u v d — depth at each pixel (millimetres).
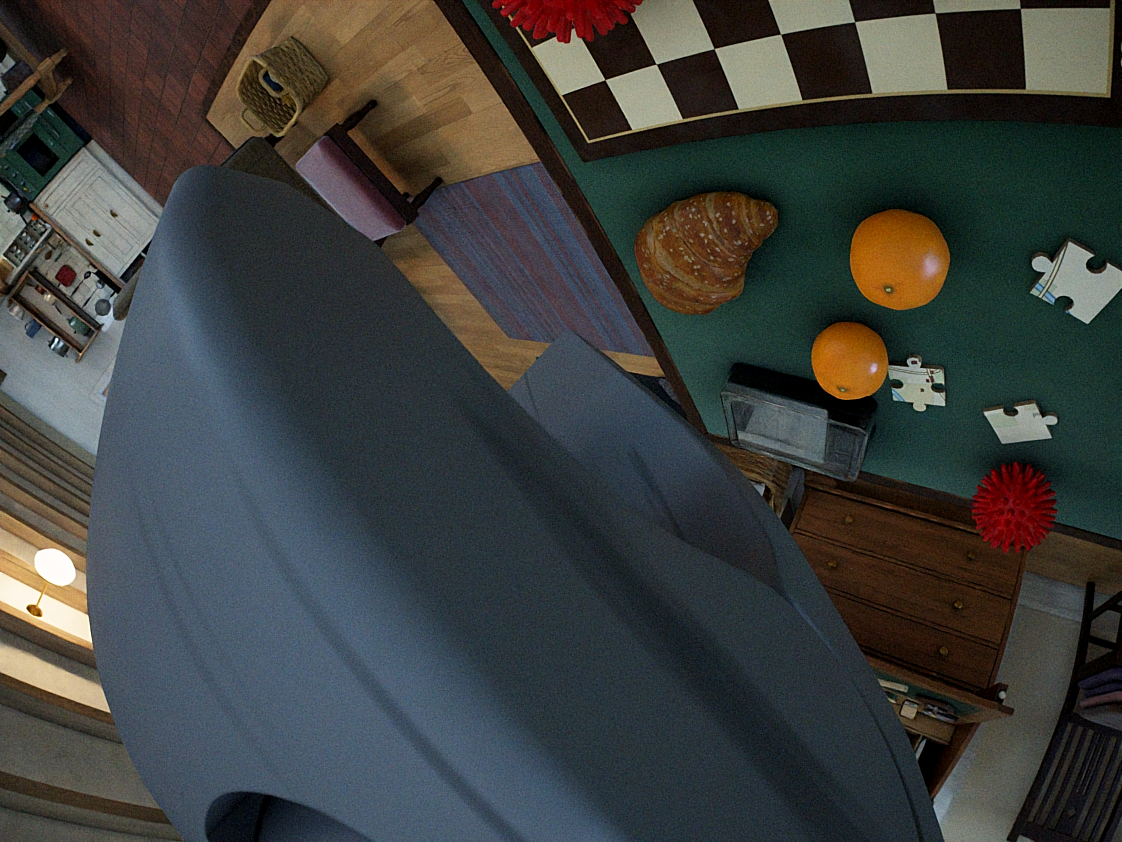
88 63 1922
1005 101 141
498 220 1680
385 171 1741
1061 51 106
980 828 1173
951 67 146
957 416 339
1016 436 305
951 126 177
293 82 1274
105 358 4233
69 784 1037
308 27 1178
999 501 318
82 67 2001
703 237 305
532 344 2453
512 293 2097
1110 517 289
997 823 1145
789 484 2026
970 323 265
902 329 309
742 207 286
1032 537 297
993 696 970
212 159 2393
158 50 1562
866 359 308
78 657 1652
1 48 1631
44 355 3704
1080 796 957
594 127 295
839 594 1604
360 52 1210
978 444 347
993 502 320
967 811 1242
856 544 1666
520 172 1402
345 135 1340
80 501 2972
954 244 230
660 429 92
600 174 349
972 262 231
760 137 253
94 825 964
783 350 410
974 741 1381
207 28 1323
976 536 1423
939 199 215
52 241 3359
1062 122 128
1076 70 107
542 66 268
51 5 1448
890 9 141
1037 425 282
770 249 325
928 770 1404
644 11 206
